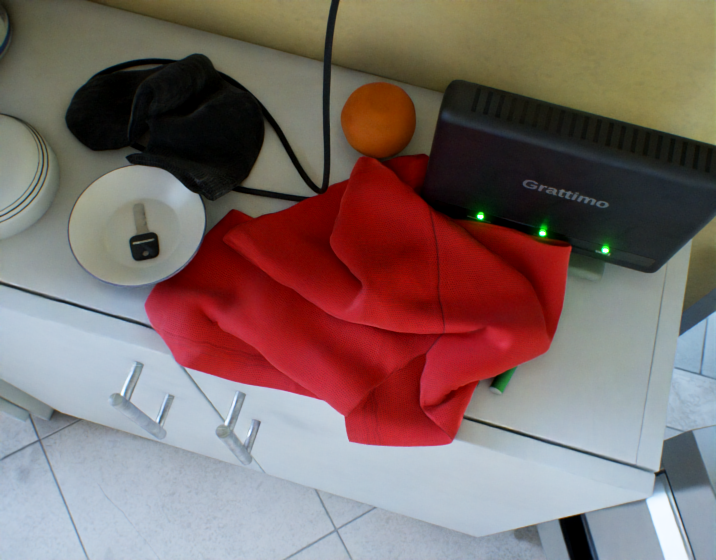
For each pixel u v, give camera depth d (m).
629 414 0.580
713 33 0.531
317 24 0.643
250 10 0.650
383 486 0.979
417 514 1.198
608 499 0.618
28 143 0.608
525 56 0.607
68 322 0.593
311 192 0.638
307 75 0.680
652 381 0.590
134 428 1.211
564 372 0.590
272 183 0.640
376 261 0.573
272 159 0.648
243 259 0.612
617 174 0.489
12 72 0.671
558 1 0.544
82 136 0.637
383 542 1.339
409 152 0.655
